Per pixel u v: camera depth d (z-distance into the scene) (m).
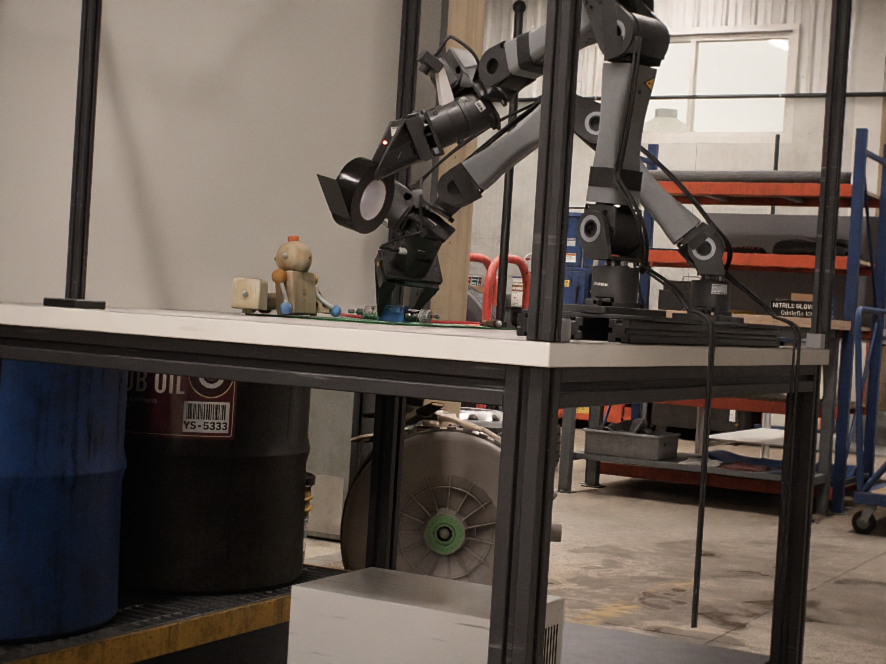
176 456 3.147
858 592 4.890
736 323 2.297
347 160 3.004
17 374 2.628
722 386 2.237
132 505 3.157
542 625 1.714
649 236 8.073
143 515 3.153
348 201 2.209
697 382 2.169
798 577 2.701
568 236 11.570
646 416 11.005
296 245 2.451
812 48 11.208
